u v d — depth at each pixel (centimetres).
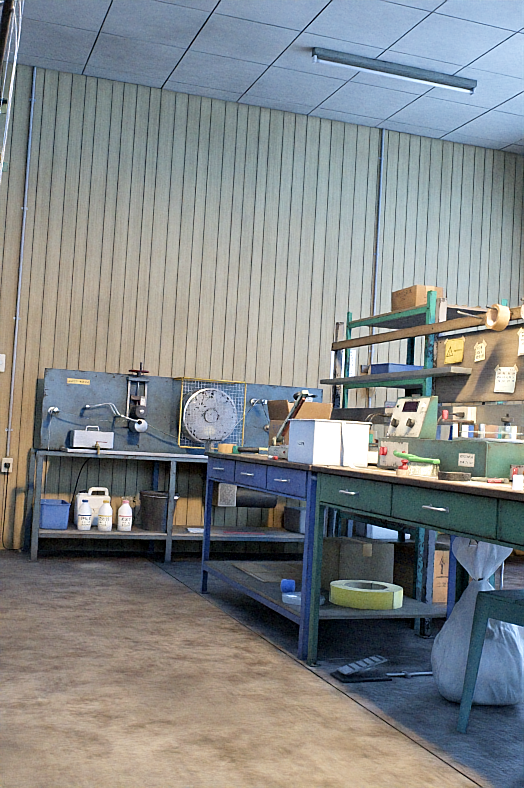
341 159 745.3
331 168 742.1
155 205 693.4
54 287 667.1
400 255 760.9
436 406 355.6
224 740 271.4
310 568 377.5
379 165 756.5
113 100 684.7
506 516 246.9
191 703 306.7
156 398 668.7
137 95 690.8
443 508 274.9
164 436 670.0
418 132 761.9
